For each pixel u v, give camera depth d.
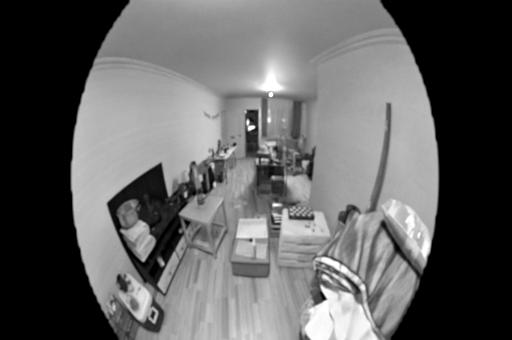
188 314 0.873
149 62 0.870
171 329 0.602
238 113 5.758
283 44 1.246
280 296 1.207
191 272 1.402
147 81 1.035
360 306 0.256
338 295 0.440
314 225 1.463
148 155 1.360
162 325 0.576
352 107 0.992
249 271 1.423
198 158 3.235
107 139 0.490
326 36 0.795
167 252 1.300
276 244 1.965
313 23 0.682
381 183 0.677
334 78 1.187
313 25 0.712
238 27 0.920
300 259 1.436
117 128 0.649
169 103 1.744
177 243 1.487
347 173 1.215
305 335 0.448
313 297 0.625
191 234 1.940
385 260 0.230
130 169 0.977
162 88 1.448
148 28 0.334
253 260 1.385
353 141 1.068
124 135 0.804
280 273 1.498
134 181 1.052
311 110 5.048
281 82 3.030
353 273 0.361
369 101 0.708
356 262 0.365
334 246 0.561
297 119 5.633
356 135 1.005
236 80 2.926
